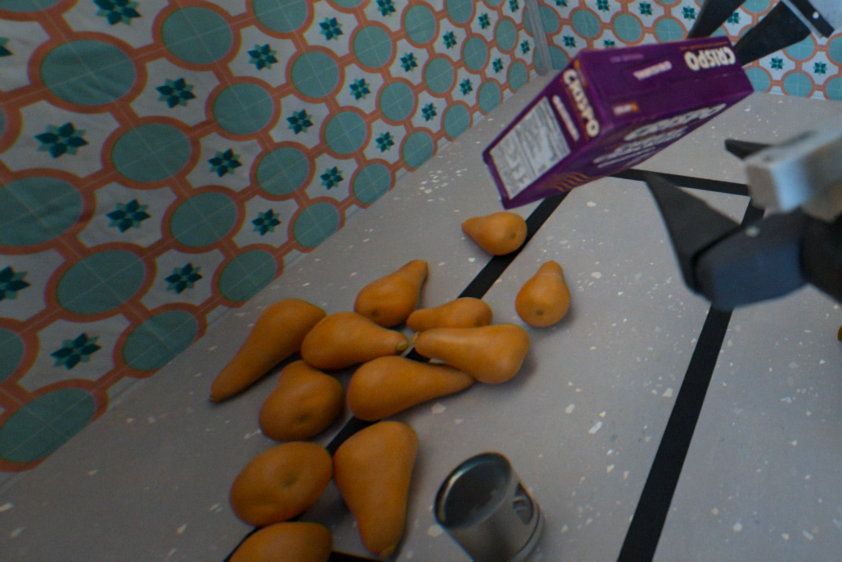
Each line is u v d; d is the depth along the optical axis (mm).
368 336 624
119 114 580
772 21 521
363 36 850
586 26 1267
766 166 244
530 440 597
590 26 1265
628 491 560
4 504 521
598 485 564
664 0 1205
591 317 737
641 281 794
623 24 1251
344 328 627
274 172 743
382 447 528
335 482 515
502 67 1184
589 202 935
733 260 272
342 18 813
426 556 505
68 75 539
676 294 778
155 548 499
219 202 683
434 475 563
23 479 540
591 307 751
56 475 544
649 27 1247
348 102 838
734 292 278
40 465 551
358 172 870
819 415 640
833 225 279
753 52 536
